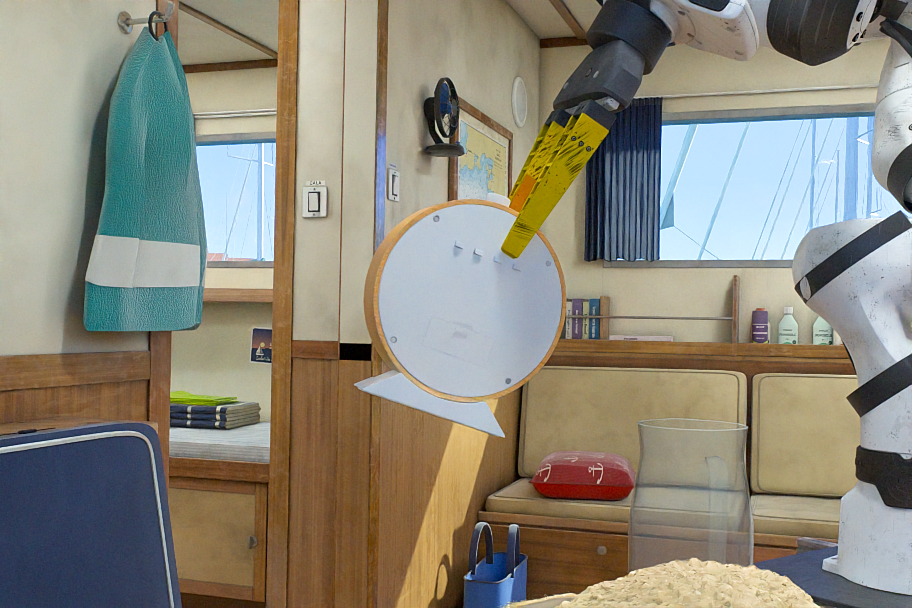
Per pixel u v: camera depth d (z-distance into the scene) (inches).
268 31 149.90
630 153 146.02
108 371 57.45
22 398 51.33
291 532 98.82
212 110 169.09
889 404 41.75
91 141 56.06
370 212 93.32
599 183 146.53
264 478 133.18
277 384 99.36
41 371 52.37
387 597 97.55
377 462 94.29
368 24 93.70
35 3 51.84
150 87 56.29
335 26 98.25
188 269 58.91
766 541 113.54
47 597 39.36
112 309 53.19
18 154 50.85
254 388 165.68
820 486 127.17
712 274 142.87
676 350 138.47
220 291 160.34
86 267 55.80
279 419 99.23
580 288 148.82
